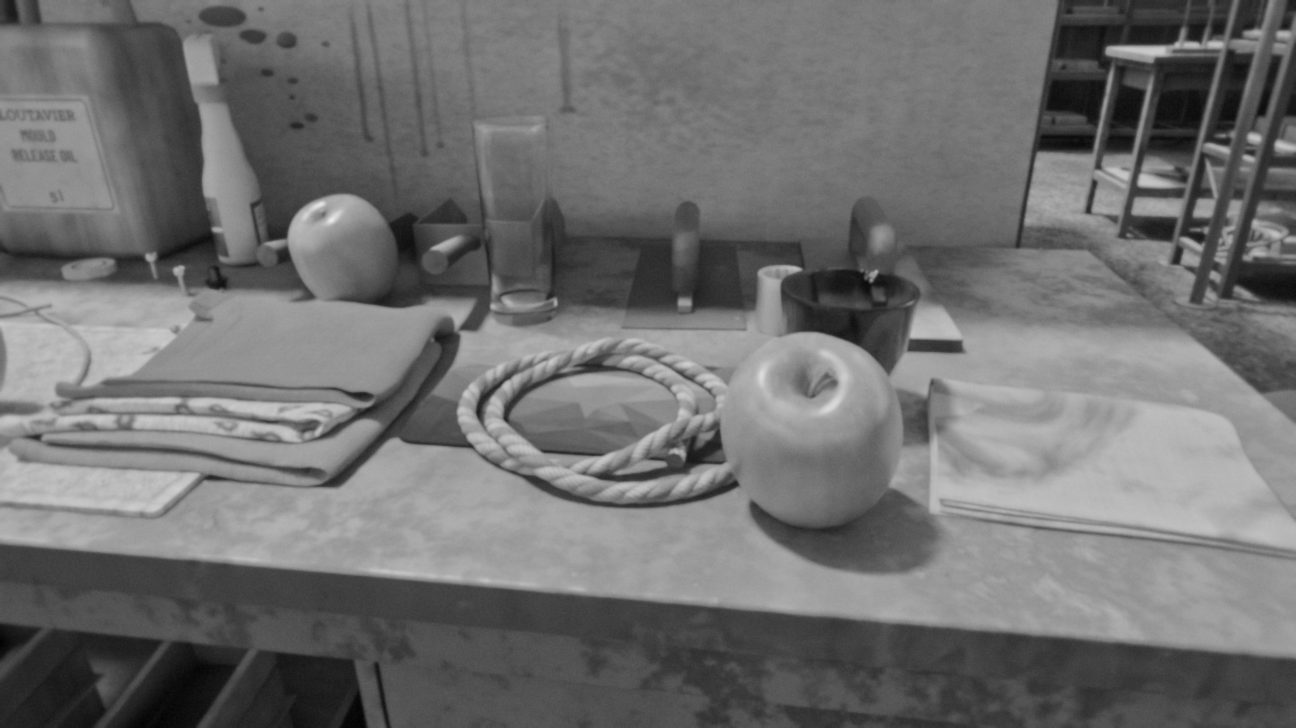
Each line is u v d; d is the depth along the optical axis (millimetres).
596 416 540
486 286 795
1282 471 475
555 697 456
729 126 939
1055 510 431
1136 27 6466
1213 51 3668
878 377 394
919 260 859
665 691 418
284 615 435
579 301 753
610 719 457
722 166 958
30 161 844
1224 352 2751
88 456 484
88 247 876
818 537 421
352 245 694
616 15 908
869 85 900
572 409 549
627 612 386
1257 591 380
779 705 435
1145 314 709
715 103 931
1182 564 398
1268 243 3123
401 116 989
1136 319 698
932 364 617
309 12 955
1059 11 1702
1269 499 441
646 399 562
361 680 473
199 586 419
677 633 386
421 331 598
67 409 513
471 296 768
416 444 512
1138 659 355
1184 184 3969
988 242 949
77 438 487
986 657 366
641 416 539
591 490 446
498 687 459
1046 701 386
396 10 940
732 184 965
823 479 385
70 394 511
